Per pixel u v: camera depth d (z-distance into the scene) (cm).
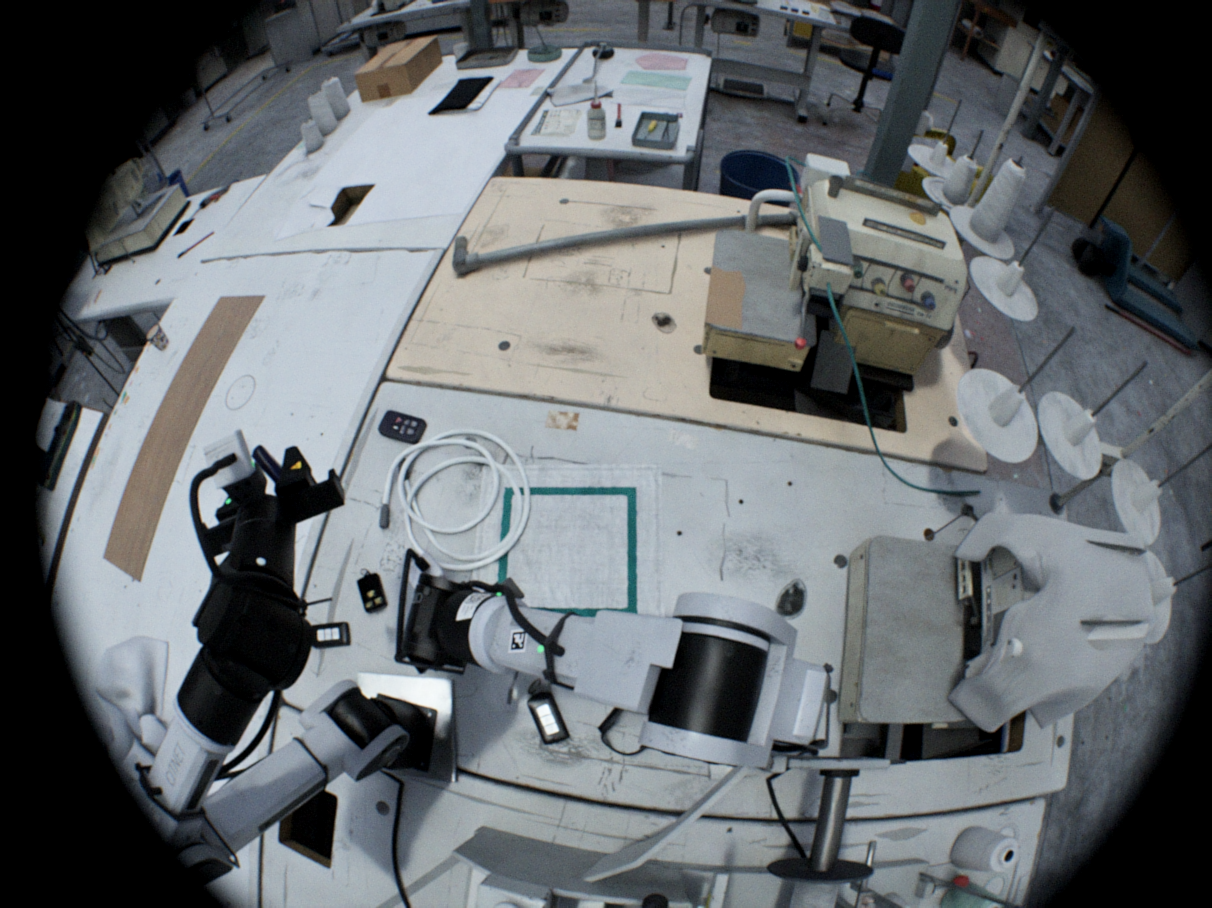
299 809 114.0
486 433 80.1
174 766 22.5
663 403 83.9
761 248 85.7
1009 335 199.2
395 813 55.3
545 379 85.5
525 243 99.8
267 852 49.7
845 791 35.4
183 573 69.4
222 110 341.7
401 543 73.0
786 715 29.6
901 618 59.2
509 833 55.7
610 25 349.3
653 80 134.2
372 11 224.6
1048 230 246.0
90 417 85.2
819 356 82.7
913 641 57.9
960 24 394.6
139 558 69.3
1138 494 53.5
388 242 102.8
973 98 341.2
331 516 74.4
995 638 47.8
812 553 73.8
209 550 24.1
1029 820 53.3
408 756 55.4
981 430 59.0
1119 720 123.3
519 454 79.5
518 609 35.7
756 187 197.1
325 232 105.9
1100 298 222.0
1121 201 209.0
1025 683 42.7
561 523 75.0
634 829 57.1
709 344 81.5
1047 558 41.5
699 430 82.0
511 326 90.2
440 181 112.5
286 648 27.8
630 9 377.3
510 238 100.6
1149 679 128.5
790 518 76.1
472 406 83.1
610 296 93.5
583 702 64.6
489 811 57.4
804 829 56.7
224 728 24.4
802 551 73.9
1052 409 61.2
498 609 37.1
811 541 74.6
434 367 86.4
